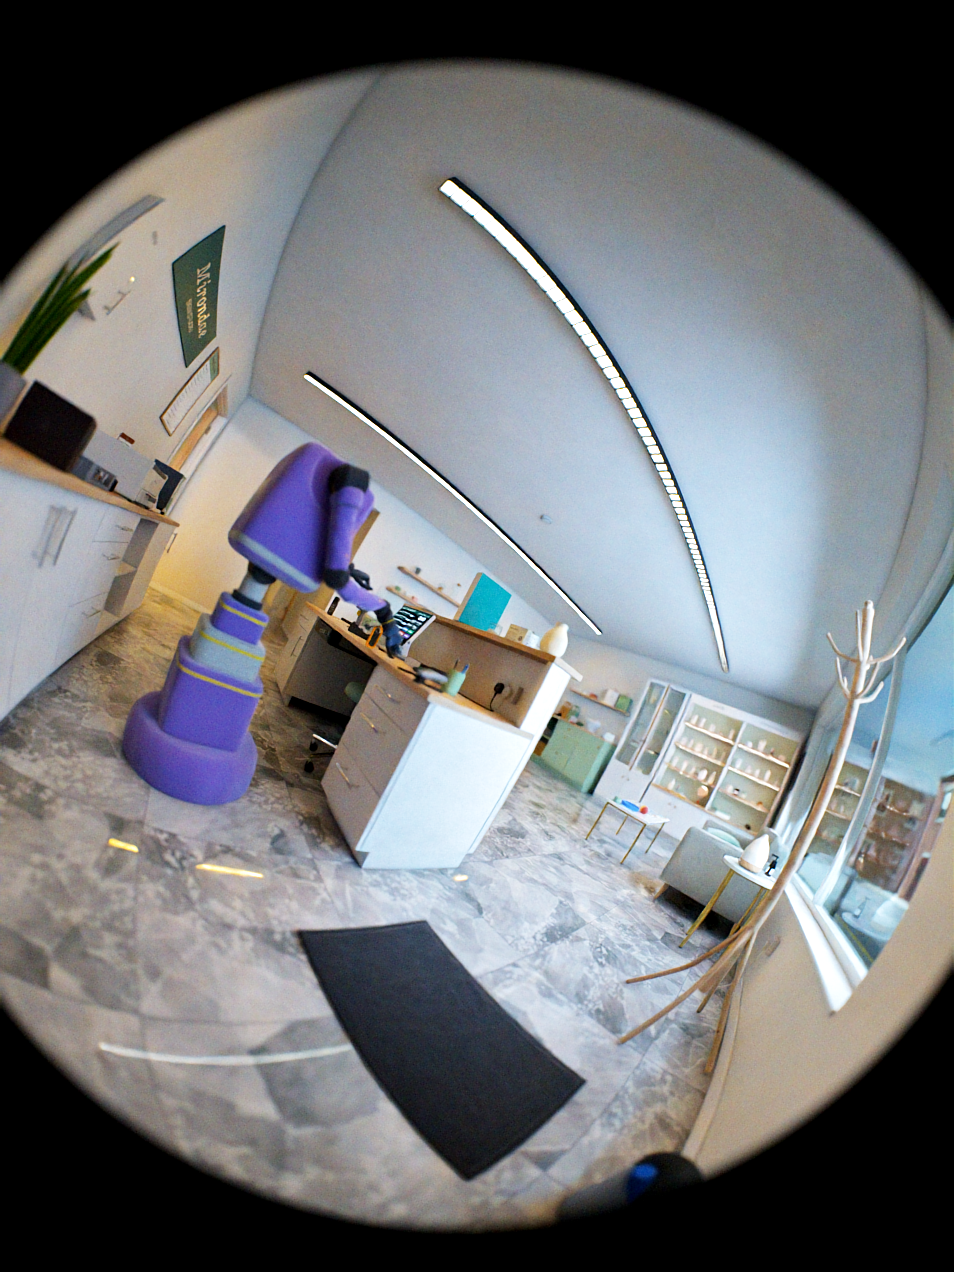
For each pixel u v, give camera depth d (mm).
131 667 1347
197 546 3107
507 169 430
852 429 655
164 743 852
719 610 2806
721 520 1800
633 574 3216
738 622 2759
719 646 3383
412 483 3749
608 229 577
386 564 4571
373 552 4419
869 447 640
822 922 644
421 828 1250
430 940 882
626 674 5652
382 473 3819
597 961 1013
